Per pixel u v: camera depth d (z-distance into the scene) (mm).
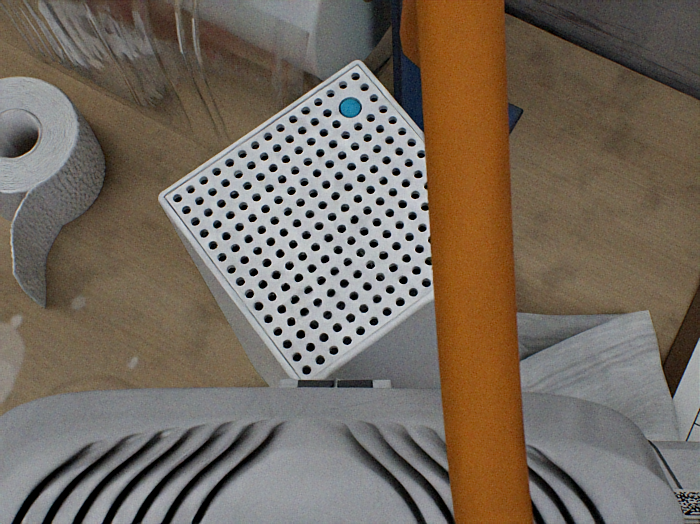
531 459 133
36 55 622
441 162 92
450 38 90
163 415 140
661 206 570
